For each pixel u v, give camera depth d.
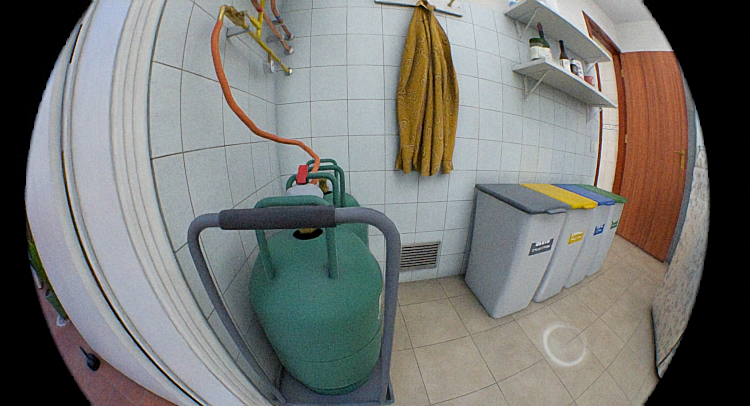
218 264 0.366
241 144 0.494
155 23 0.116
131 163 0.153
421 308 0.891
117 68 0.090
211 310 0.308
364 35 0.702
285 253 0.354
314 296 0.315
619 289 0.606
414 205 0.954
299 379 0.387
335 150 0.847
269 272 0.315
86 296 0.129
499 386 0.448
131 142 0.148
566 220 0.636
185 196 0.279
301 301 0.310
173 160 0.244
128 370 0.219
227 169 0.427
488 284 0.818
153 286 0.182
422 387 0.514
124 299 0.181
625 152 1.042
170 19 0.144
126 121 0.132
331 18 0.662
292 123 0.795
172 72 0.200
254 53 0.492
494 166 0.932
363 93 0.785
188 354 0.225
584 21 0.622
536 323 0.665
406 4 0.647
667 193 0.501
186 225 0.278
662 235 0.554
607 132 1.289
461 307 0.866
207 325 0.278
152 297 0.182
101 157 0.116
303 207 0.224
